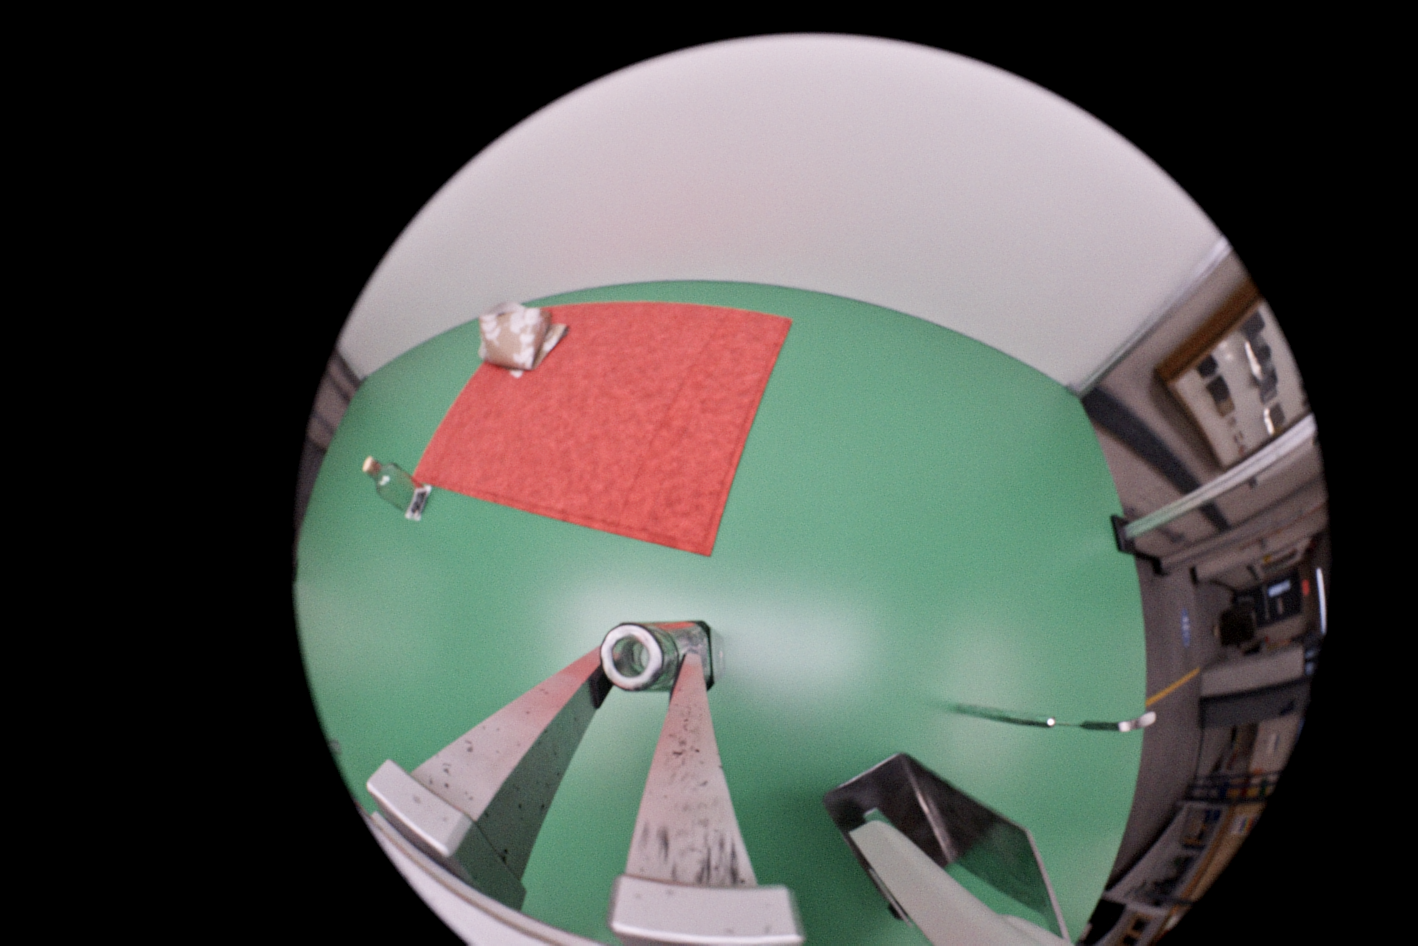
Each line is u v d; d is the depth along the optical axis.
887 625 0.251
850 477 0.285
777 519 0.259
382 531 0.153
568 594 0.208
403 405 0.194
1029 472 0.345
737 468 0.266
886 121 0.116
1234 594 2.903
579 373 0.262
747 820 0.184
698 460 0.257
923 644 0.251
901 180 0.196
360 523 0.134
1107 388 0.572
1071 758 0.243
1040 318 0.347
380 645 0.121
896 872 0.081
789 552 0.253
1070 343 0.370
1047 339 0.381
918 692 0.239
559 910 0.102
